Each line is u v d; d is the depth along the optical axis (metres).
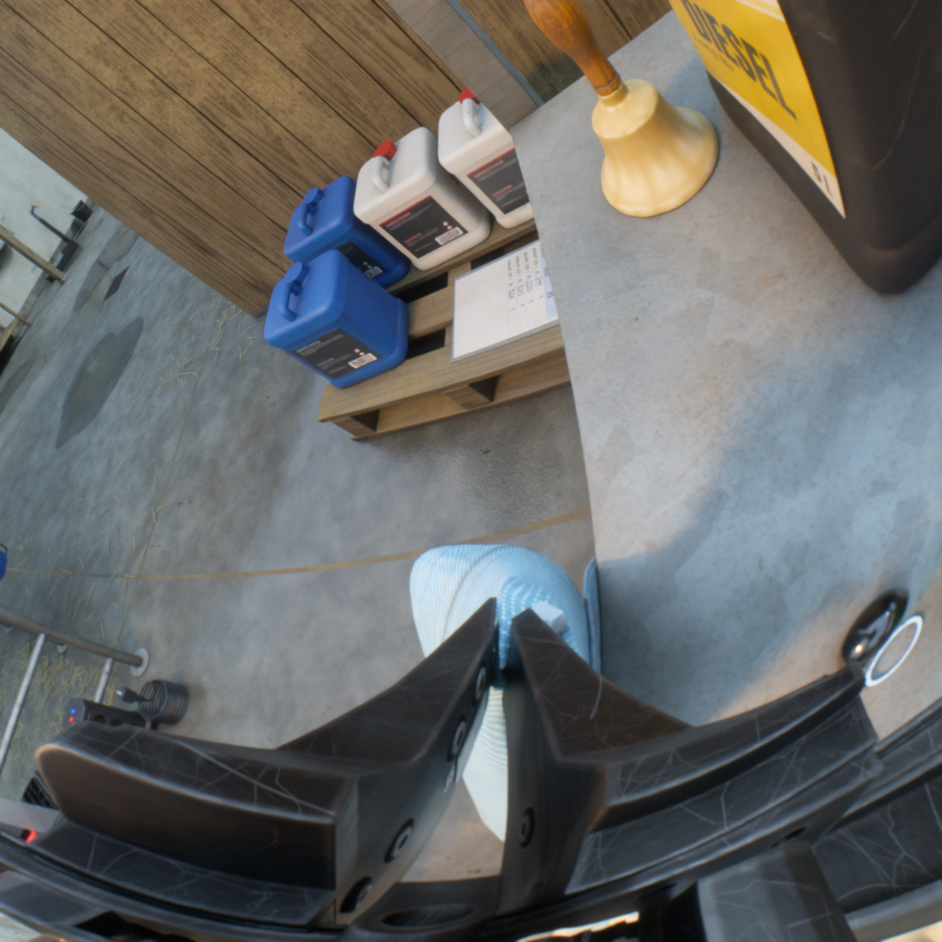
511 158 1.121
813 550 0.108
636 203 0.295
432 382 1.127
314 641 0.984
